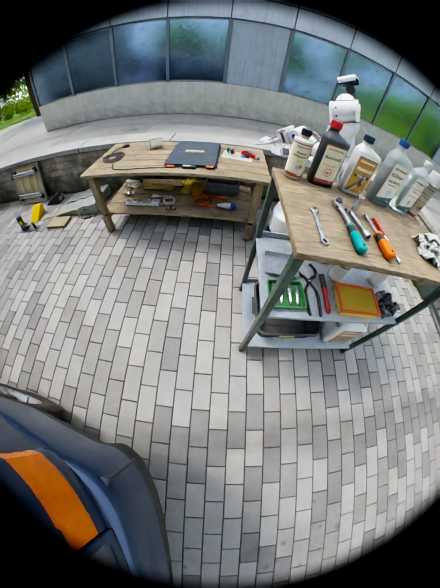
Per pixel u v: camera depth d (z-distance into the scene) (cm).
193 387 102.1
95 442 45.6
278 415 96.9
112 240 151.3
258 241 92.7
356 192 61.6
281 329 113.2
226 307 129.1
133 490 34.3
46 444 28.8
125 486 32.9
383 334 128.9
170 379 102.4
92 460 32.8
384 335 128.5
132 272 136.4
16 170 144.5
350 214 53.8
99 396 91.7
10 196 174.5
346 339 104.4
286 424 94.4
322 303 77.8
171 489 71.8
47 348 99.7
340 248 44.9
